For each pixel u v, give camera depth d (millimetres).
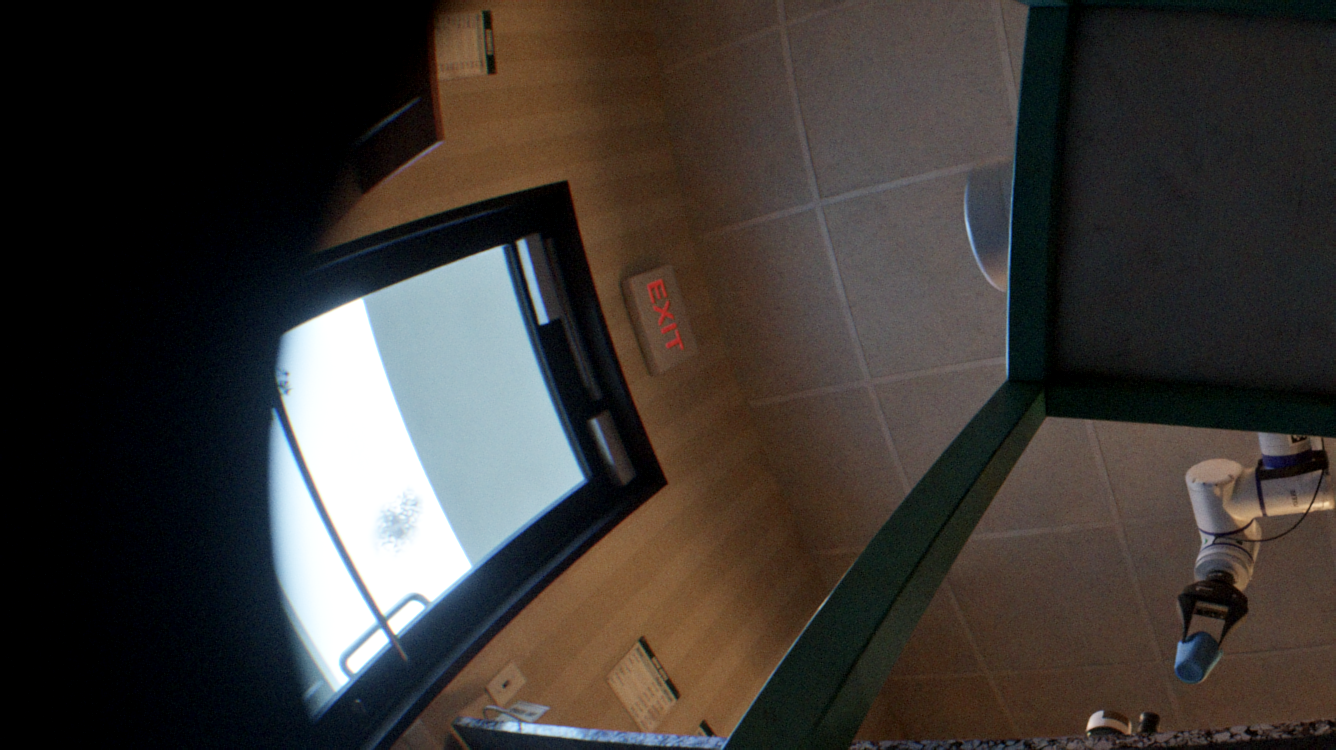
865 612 361
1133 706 2986
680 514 2010
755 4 1790
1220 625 2809
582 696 1493
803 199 2095
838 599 367
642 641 1755
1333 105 591
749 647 2224
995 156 2074
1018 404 615
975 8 1867
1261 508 1553
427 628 1137
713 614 2084
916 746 1010
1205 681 2928
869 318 2279
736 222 2112
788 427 2437
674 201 2016
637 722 1659
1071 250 642
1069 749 989
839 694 310
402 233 1023
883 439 2465
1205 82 581
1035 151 573
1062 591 2738
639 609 1773
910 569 399
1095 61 569
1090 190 619
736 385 2346
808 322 2276
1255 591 2744
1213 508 1551
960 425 2449
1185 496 2574
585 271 1652
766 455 2482
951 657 2878
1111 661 2882
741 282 2202
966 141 2049
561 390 1671
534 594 1409
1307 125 598
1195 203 627
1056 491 2560
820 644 334
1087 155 606
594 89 1584
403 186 1000
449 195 1146
